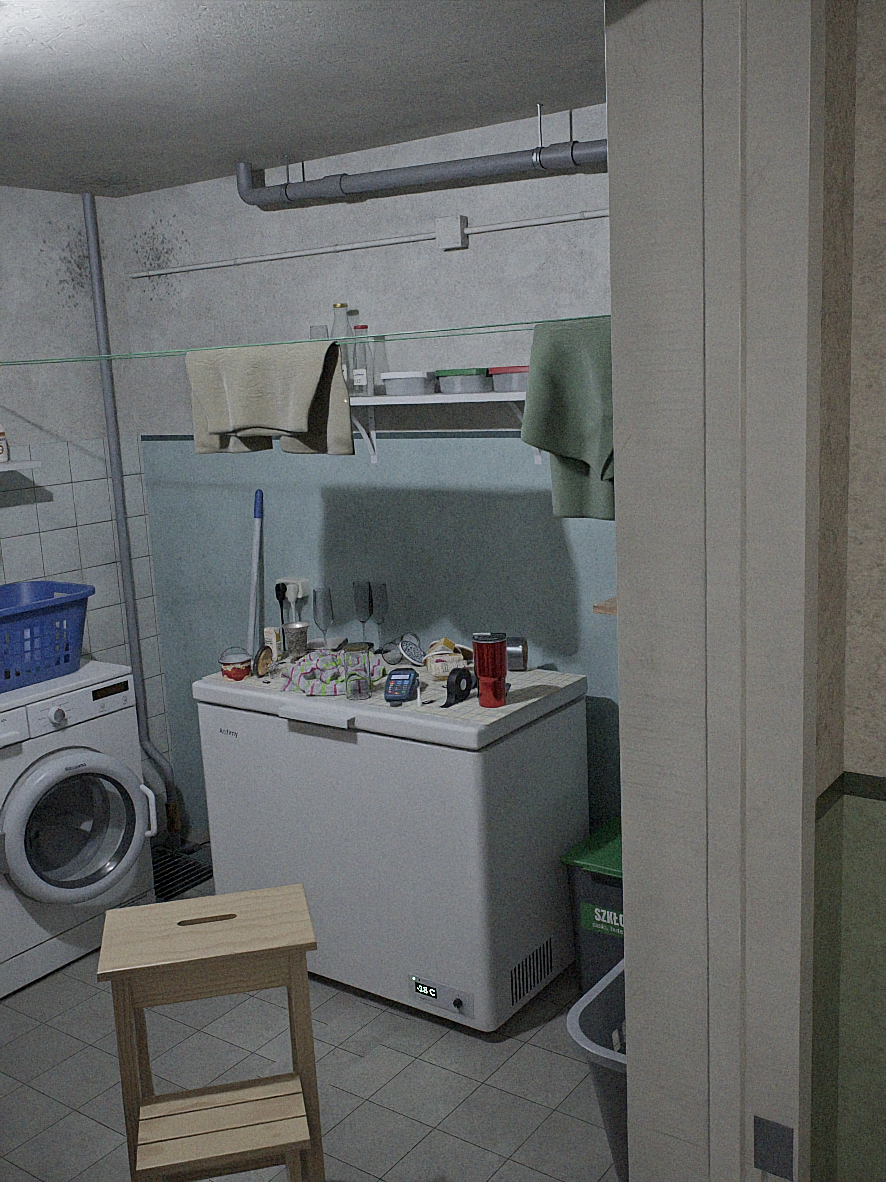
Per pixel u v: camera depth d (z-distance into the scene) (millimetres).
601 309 3113
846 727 936
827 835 919
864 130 844
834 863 941
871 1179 997
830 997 960
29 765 3320
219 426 2896
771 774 873
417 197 3386
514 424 3339
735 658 860
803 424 810
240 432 2820
